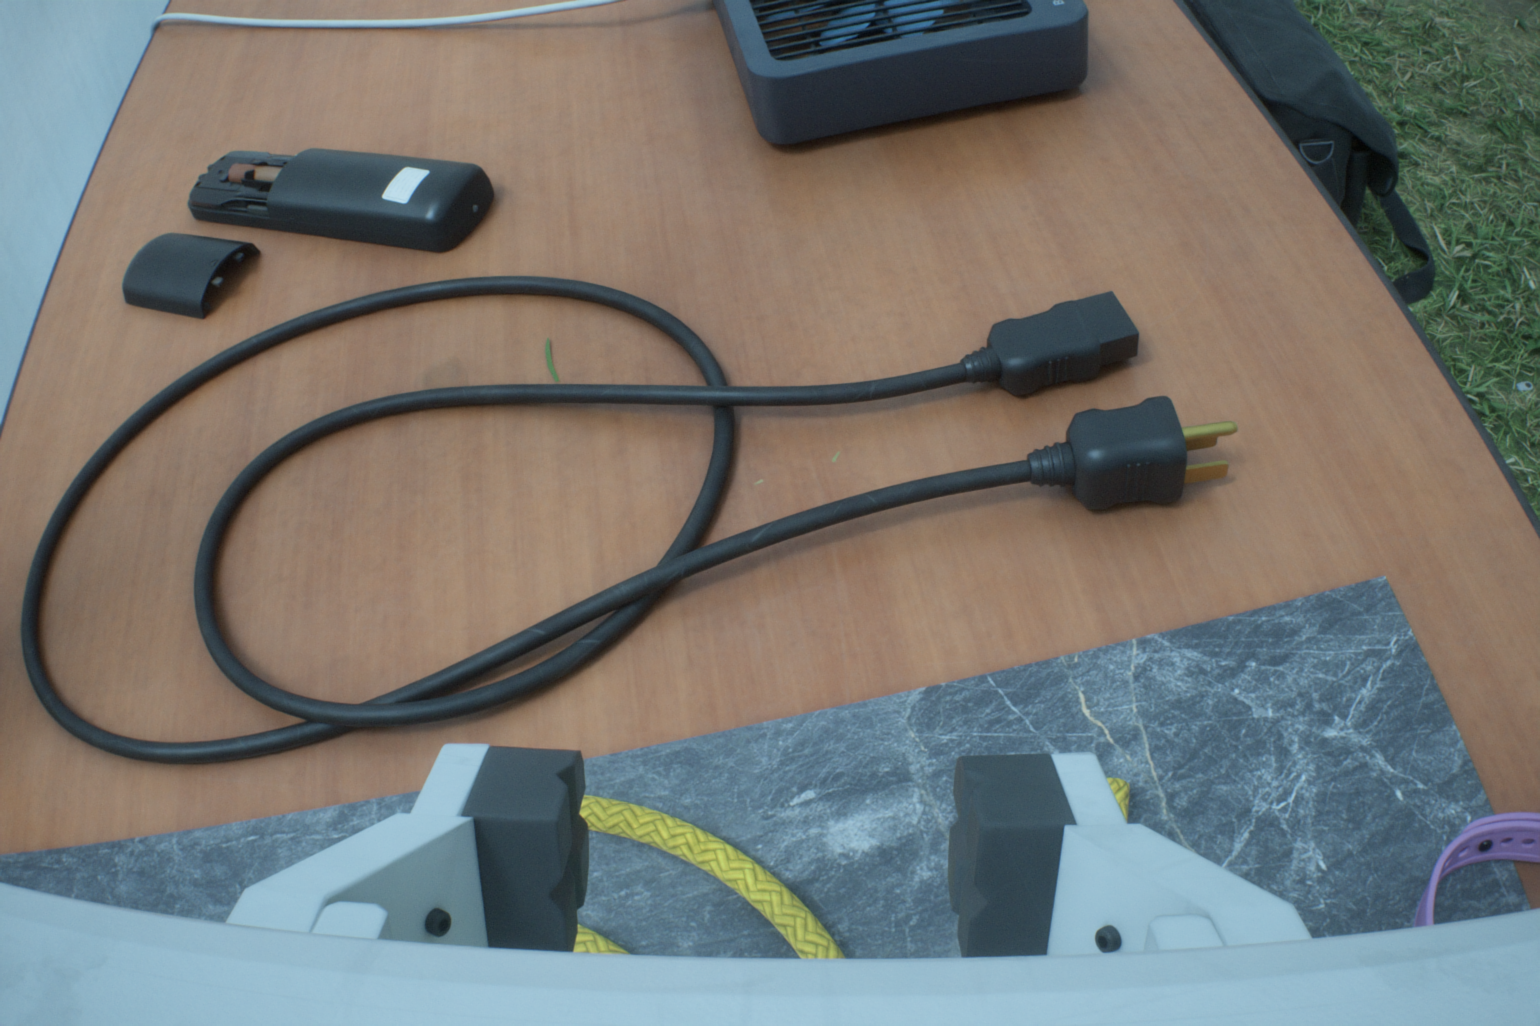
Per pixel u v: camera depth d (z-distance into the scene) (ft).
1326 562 1.279
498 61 2.056
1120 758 1.166
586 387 1.500
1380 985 0.266
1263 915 0.337
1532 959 0.267
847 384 1.442
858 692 1.252
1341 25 6.070
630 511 1.422
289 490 1.505
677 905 1.127
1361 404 1.401
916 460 1.421
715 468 1.416
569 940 0.409
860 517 1.382
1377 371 1.429
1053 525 1.347
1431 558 1.264
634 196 1.770
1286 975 0.272
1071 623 1.272
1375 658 1.193
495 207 1.796
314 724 1.268
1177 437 1.275
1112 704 1.201
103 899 1.172
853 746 1.206
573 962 0.280
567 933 0.405
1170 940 0.328
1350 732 1.149
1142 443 1.282
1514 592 1.225
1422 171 5.324
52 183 2.080
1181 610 1.266
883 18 1.777
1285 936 0.327
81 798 1.262
